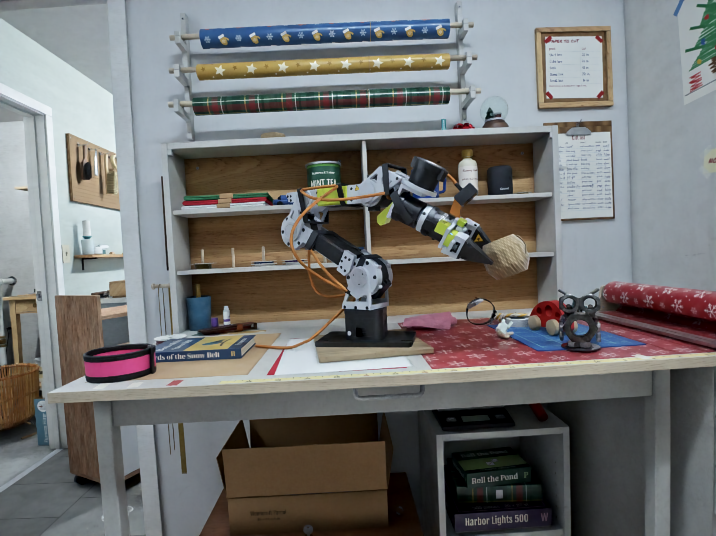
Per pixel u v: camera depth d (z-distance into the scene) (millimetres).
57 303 2090
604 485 1107
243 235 1376
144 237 1378
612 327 1020
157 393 716
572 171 1383
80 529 1763
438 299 1396
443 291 1395
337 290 1389
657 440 814
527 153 1381
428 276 1392
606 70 1373
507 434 1120
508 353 827
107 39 2466
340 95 1242
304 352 924
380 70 1280
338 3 1358
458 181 1381
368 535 1057
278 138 1235
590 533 1183
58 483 2152
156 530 1408
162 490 1415
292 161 1369
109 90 3196
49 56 2557
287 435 1349
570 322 823
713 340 791
